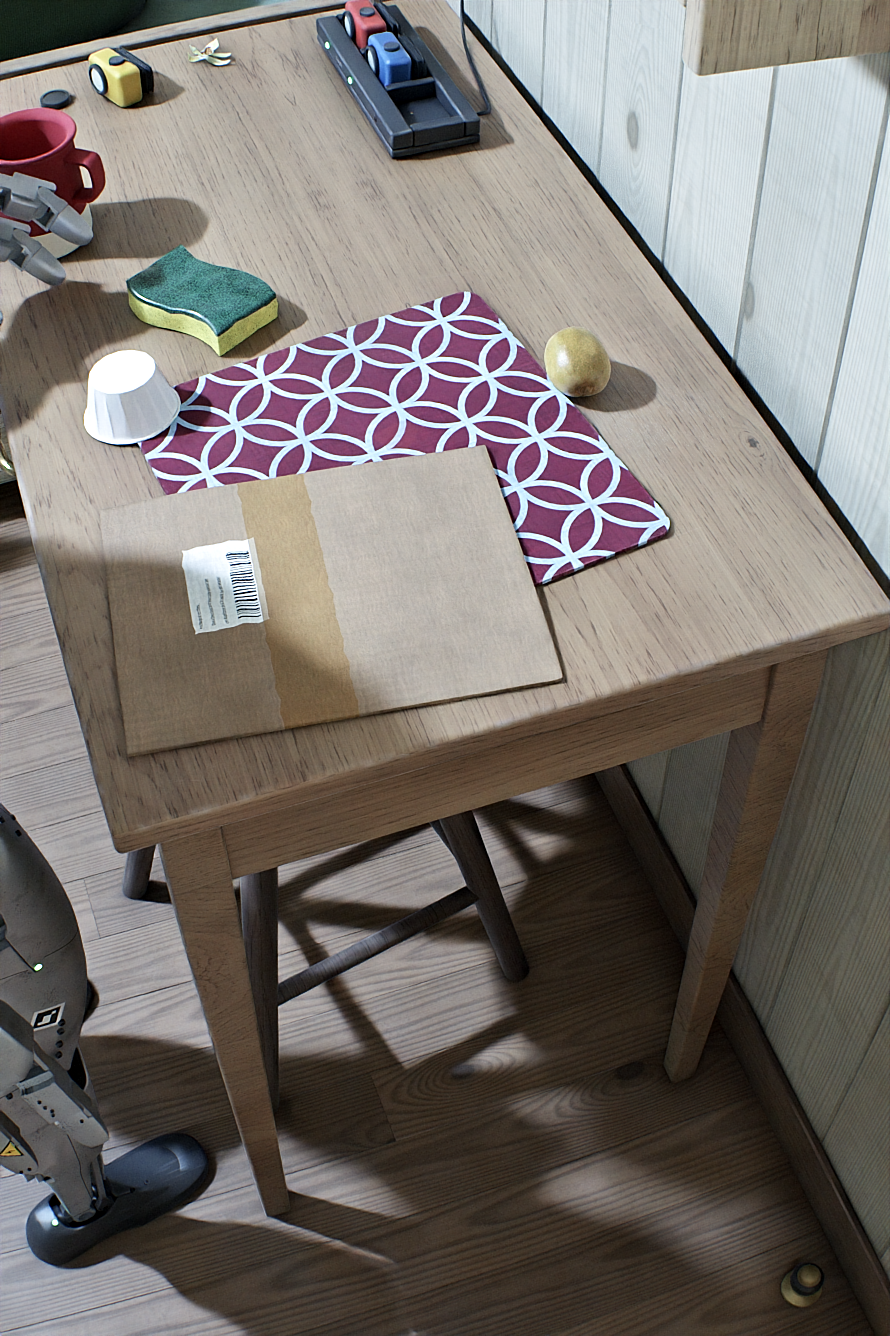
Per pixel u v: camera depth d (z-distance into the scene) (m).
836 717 1.302
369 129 1.484
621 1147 1.643
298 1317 1.521
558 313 1.308
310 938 1.801
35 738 1.971
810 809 1.396
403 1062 1.706
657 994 1.758
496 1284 1.546
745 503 1.173
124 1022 1.729
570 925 1.814
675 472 1.193
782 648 1.095
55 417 1.228
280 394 1.238
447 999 1.754
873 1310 1.490
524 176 1.434
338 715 1.045
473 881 1.632
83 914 1.815
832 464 1.197
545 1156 1.636
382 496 1.164
